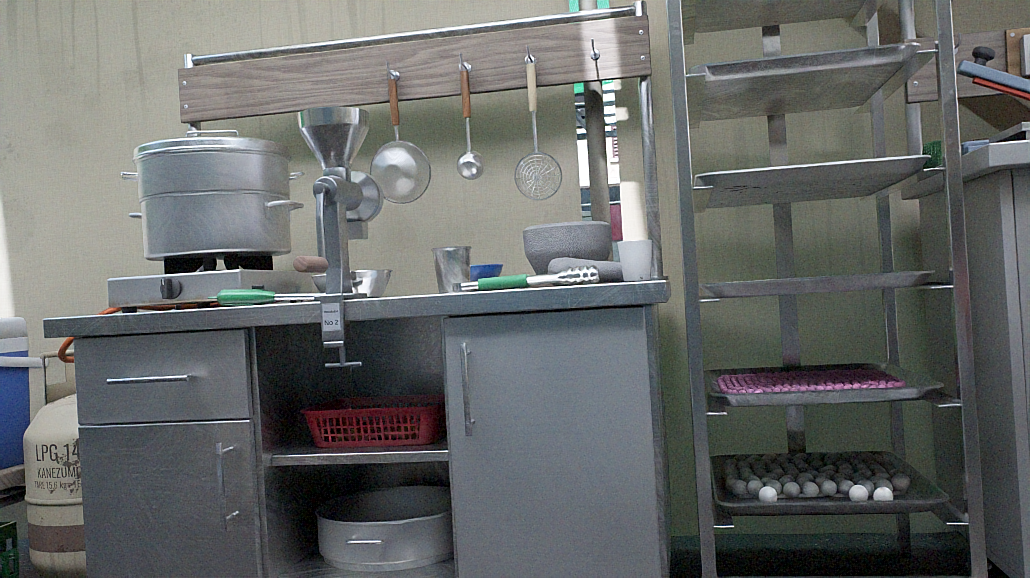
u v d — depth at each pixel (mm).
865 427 2147
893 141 2154
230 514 1744
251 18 2463
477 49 2165
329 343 1657
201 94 2295
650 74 2094
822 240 2168
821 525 2170
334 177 1675
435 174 2358
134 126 2535
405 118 2369
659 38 2230
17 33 2596
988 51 1769
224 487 1705
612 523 1612
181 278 1835
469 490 1658
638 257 1642
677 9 1595
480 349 1653
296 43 2423
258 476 1756
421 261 2373
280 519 1814
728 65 1634
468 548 1659
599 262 1751
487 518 1653
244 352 1737
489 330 1650
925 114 2135
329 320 1656
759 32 2202
